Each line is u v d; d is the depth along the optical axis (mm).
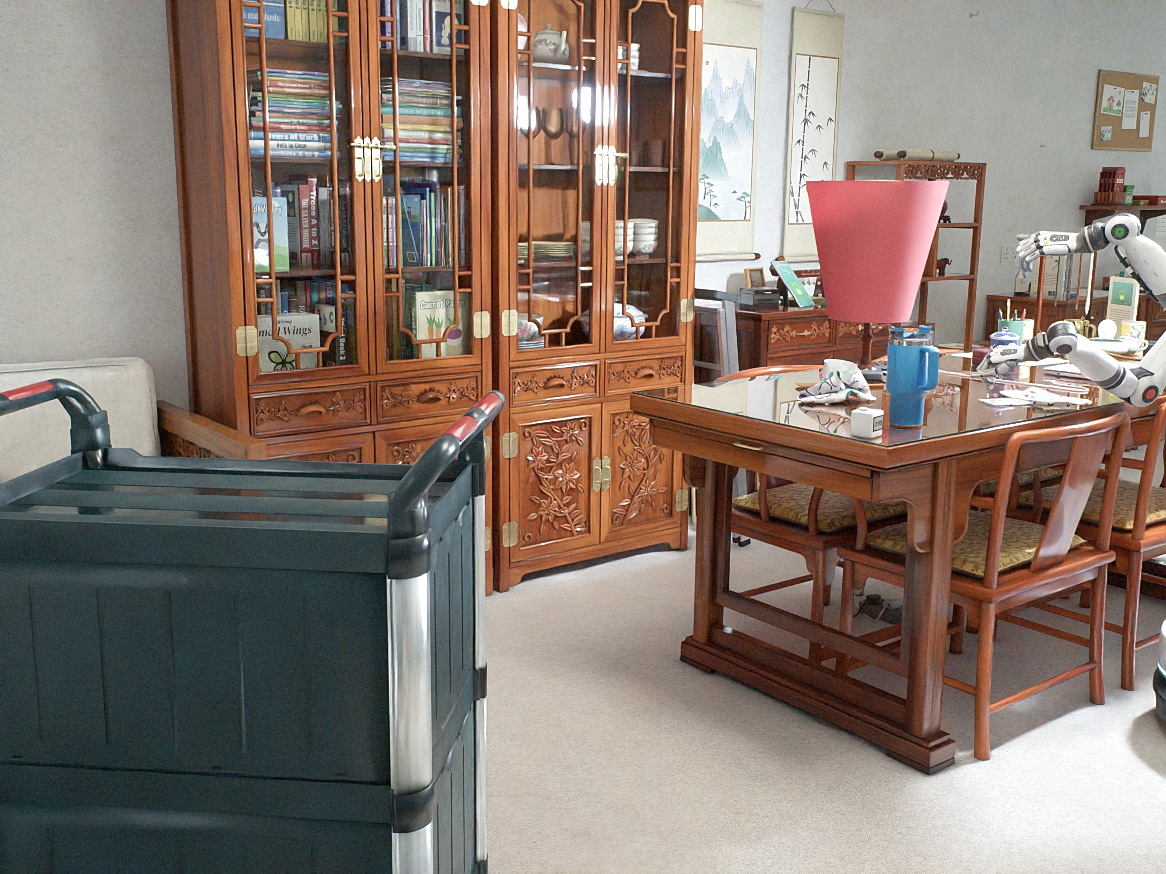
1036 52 6184
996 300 6193
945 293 6051
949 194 5940
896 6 5478
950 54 5767
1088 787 2834
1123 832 2639
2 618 1646
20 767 1685
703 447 3100
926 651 2857
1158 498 3616
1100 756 2990
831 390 3094
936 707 2912
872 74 5454
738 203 5043
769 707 3244
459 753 1925
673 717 3175
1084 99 6517
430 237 3801
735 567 4444
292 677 1618
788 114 5170
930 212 3346
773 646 3327
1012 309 6136
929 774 2876
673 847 2550
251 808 1660
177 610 1616
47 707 1665
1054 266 5971
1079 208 6655
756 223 5158
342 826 1653
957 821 2672
